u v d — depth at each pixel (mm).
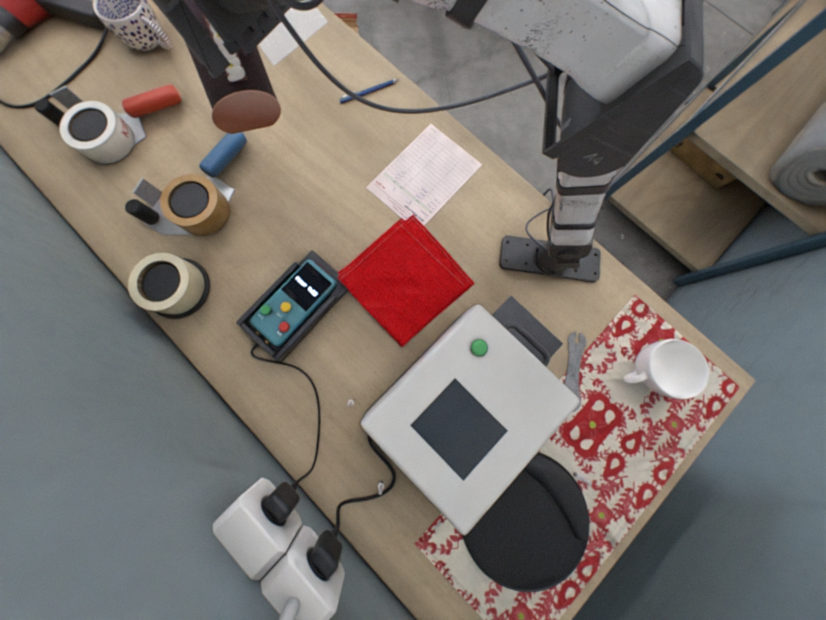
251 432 592
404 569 550
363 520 562
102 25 722
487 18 216
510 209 671
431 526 561
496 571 543
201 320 620
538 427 436
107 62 720
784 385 801
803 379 776
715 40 1849
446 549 555
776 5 1900
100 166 674
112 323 512
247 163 680
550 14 208
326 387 601
